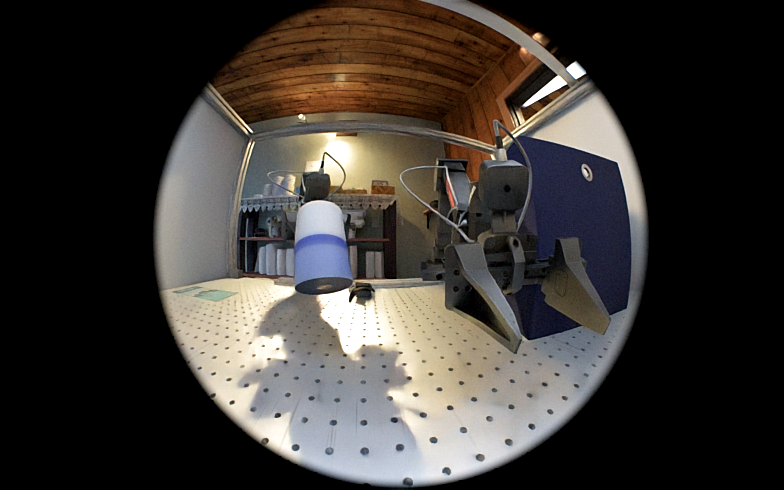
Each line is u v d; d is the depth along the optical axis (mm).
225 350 111
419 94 1342
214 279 386
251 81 740
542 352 133
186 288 230
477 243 116
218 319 169
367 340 218
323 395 101
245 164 516
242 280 463
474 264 107
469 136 1330
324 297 418
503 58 655
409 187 1729
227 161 421
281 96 1096
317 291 192
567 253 86
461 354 174
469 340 206
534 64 460
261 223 1384
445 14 428
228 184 455
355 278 1332
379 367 156
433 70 970
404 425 77
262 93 948
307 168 1507
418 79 1109
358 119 1660
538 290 172
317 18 407
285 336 191
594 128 243
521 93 680
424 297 449
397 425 77
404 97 1410
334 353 175
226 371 82
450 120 1645
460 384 125
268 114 1328
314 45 618
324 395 101
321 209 201
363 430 71
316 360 153
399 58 854
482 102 1042
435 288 548
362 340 217
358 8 394
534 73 501
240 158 489
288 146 1476
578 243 85
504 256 125
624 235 140
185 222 259
